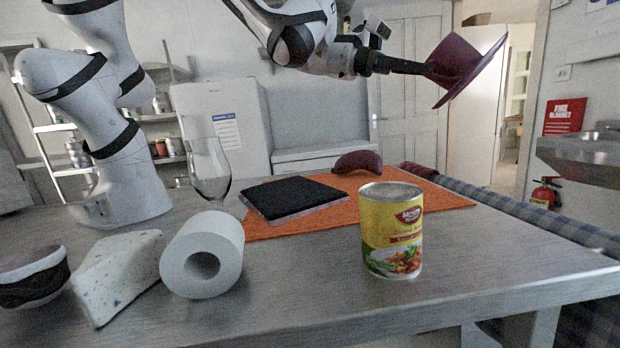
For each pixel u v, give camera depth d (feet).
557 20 4.443
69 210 2.385
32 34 6.425
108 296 0.845
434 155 8.222
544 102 4.860
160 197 1.964
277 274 0.998
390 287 0.851
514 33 14.423
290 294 0.874
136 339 0.756
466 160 8.995
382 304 0.781
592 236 1.050
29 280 0.908
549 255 0.921
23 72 1.319
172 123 7.393
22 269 0.886
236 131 5.573
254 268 1.058
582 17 4.076
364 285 0.876
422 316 0.778
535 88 4.958
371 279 0.903
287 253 1.148
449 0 7.033
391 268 0.874
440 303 0.772
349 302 0.805
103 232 1.693
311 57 1.691
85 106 1.527
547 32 4.627
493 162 9.146
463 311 0.792
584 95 4.194
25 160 7.914
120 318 0.854
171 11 6.622
